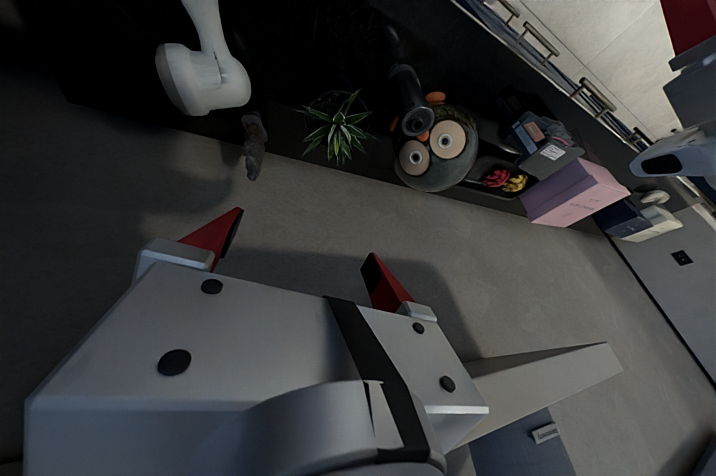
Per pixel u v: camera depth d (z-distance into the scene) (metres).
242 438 0.051
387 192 0.586
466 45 0.346
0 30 0.347
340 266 0.422
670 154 0.260
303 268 0.388
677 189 0.865
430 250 0.556
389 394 0.061
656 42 1.301
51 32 0.268
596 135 0.552
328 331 0.088
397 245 0.514
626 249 1.207
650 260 1.134
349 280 0.417
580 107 0.475
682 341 1.048
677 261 1.063
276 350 0.072
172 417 0.052
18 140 0.295
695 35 0.206
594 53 1.300
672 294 1.067
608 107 0.562
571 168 0.607
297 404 0.054
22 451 0.196
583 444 0.486
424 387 0.087
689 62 0.212
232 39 0.298
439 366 0.101
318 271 0.398
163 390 0.052
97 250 0.279
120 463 0.055
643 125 1.849
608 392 0.612
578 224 1.005
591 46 1.265
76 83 0.312
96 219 0.293
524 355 0.345
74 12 0.258
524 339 0.559
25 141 0.297
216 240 0.113
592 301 0.824
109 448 0.051
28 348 0.222
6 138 0.290
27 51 0.351
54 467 0.050
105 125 0.352
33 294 0.240
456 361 0.110
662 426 0.652
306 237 0.418
